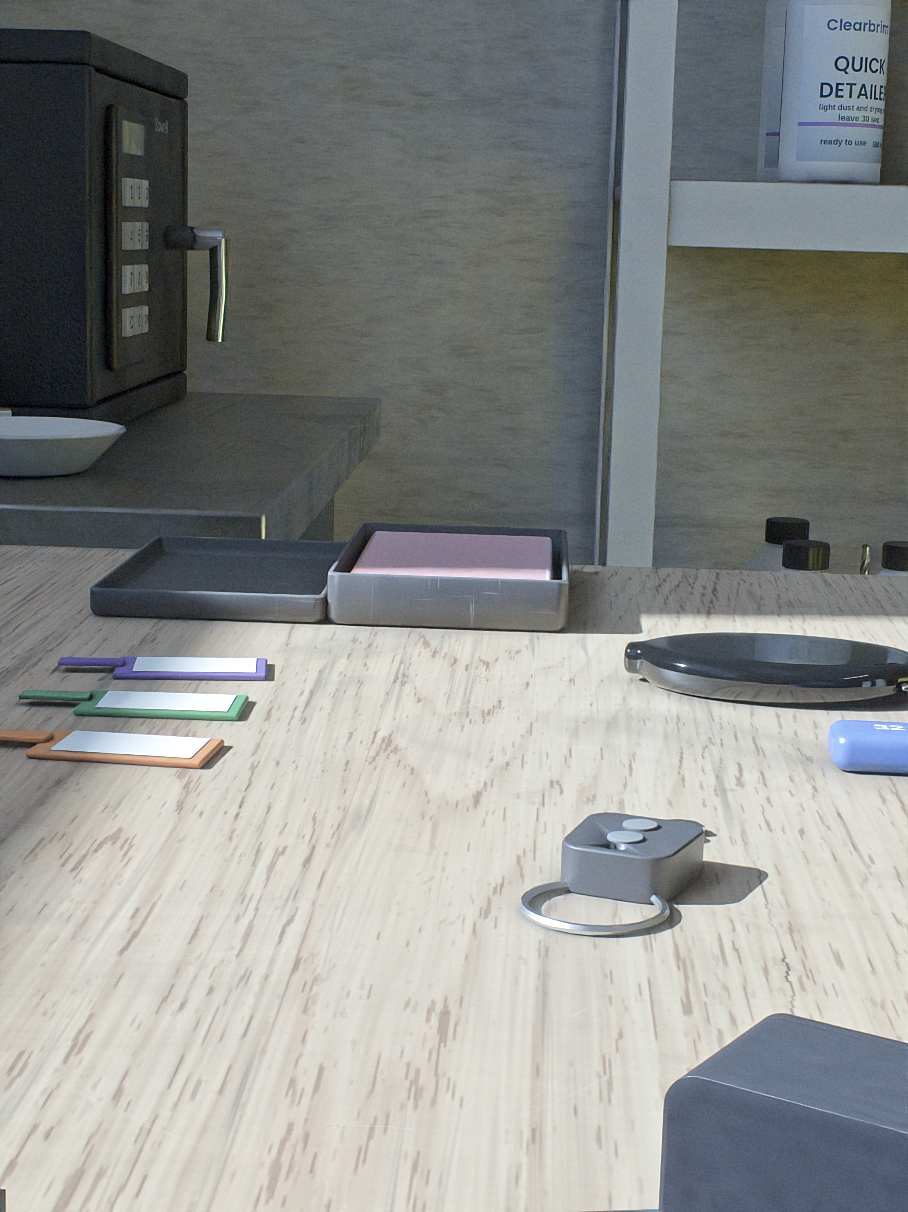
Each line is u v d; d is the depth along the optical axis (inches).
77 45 49.52
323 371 70.54
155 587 25.98
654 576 28.61
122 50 53.21
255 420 57.82
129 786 17.28
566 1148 10.70
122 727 19.28
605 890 14.70
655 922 14.08
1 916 13.99
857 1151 5.87
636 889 14.61
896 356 69.58
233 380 70.73
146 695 20.25
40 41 49.55
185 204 63.17
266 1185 10.19
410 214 69.46
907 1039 12.29
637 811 16.97
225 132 69.24
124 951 13.39
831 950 13.79
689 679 21.07
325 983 12.93
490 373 70.29
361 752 18.61
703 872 15.39
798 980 13.21
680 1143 6.19
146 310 55.59
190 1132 10.76
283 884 14.84
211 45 68.75
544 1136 10.83
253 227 69.77
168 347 61.62
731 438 70.32
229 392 70.81
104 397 52.99
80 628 23.86
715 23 67.90
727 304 69.52
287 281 70.04
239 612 24.47
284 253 69.88
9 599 25.53
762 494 70.62
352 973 13.11
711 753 18.93
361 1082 11.45
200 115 69.18
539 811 16.89
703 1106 6.12
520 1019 12.43
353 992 12.79
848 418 70.02
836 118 56.61
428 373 70.39
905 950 13.83
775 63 62.79
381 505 71.28
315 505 48.26
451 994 12.80
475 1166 10.46
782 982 13.17
